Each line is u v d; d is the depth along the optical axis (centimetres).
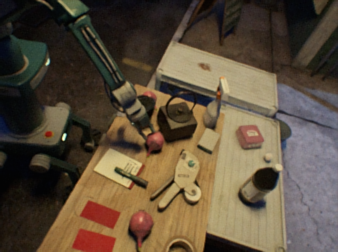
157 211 78.2
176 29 300.2
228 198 115.9
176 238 69.6
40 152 120.7
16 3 63.3
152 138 88.0
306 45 269.6
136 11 309.4
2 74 88.9
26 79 90.7
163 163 90.0
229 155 132.4
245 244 102.3
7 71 88.8
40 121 118.9
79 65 223.8
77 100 196.5
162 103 110.0
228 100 156.9
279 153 138.6
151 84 226.0
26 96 93.7
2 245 124.9
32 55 99.5
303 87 271.1
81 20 60.3
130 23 288.0
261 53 301.7
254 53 298.4
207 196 84.9
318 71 289.2
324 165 202.5
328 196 183.2
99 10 293.6
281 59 301.7
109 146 90.3
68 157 163.2
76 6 59.8
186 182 82.7
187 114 93.9
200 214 80.3
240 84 164.9
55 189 148.1
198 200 83.3
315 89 273.2
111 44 254.0
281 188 123.7
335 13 239.4
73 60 226.7
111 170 83.5
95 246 68.5
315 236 160.7
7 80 88.5
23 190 144.2
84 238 69.2
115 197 78.5
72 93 200.3
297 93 261.5
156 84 163.6
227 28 284.7
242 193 112.7
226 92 89.9
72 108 190.3
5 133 115.6
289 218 165.5
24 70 93.3
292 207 171.4
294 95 258.1
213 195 115.4
